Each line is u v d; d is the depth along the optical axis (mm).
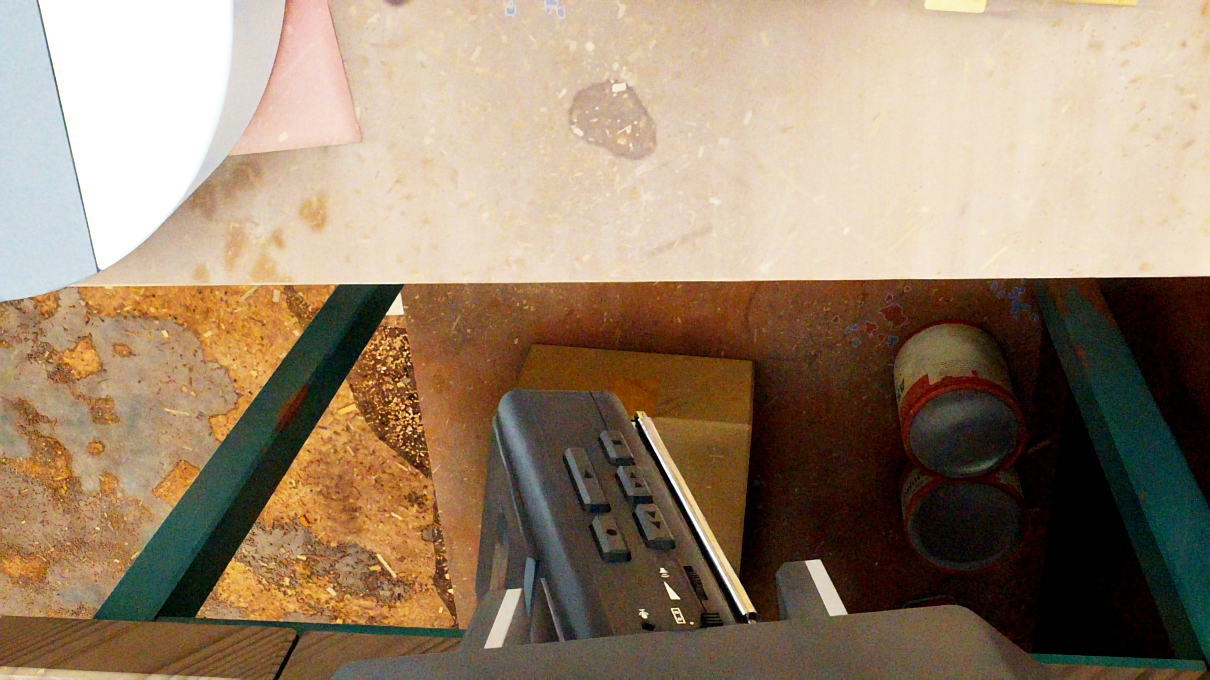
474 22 491
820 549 1351
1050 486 1471
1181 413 985
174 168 472
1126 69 461
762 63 481
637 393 1183
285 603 1784
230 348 1572
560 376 1212
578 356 1248
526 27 488
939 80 474
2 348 1629
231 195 547
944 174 492
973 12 459
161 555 768
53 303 1580
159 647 646
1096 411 842
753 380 1213
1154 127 470
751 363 1237
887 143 489
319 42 504
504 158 518
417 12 492
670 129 500
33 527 1786
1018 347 1193
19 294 519
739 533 1196
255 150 533
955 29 463
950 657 154
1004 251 504
